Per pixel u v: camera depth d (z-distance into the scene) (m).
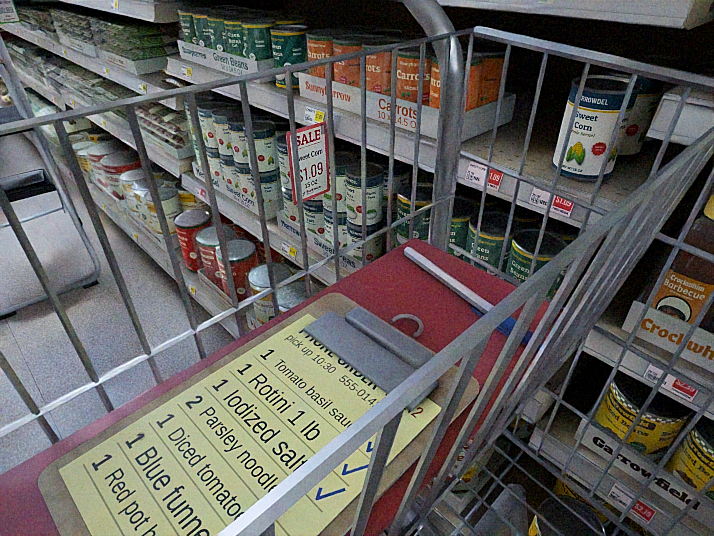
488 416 0.220
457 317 0.346
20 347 1.419
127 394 1.266
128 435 0.262
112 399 1.253
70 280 1.698
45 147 1.731
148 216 1.615
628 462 0.659
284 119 1.142
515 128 0.758
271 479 0.240
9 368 0.234
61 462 0.250
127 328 1.483
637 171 0.614
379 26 1.202
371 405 0.277
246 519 0.070
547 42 0.337
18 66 2.753
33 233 1.977
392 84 0.342
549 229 0.690
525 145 0.383
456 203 0.769
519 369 0.191
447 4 0.583
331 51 0.852
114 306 1.573
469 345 0.101
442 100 0.392
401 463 0.247
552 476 0.902
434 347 0.321
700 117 0.448
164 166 1.501
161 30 1.537
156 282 1.681
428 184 0.825
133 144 1.652
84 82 1.949
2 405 1.241
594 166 0.578
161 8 1.209
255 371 0.300
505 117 0.771
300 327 0.333
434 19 0.409
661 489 0.637
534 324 0.339
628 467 0.663
